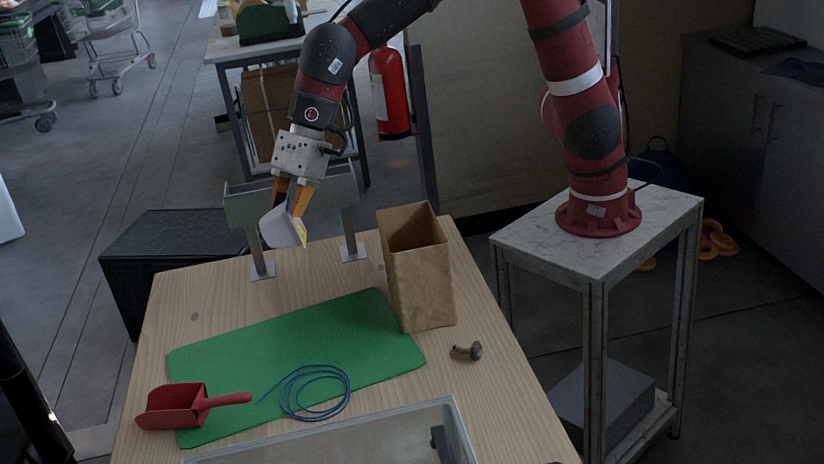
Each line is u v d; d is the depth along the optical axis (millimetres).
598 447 1794
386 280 1599
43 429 1950
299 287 1616
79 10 5829
